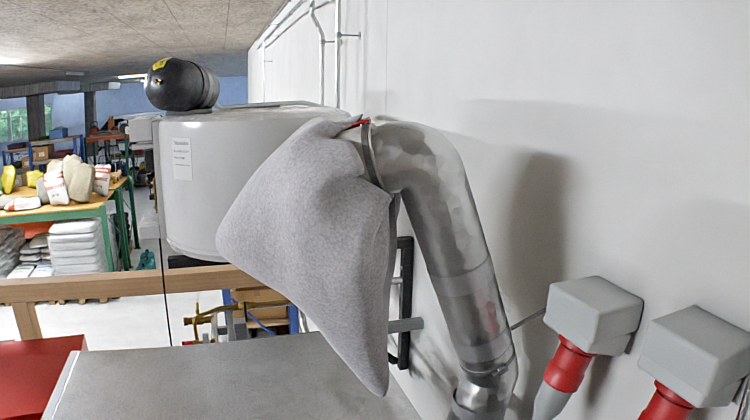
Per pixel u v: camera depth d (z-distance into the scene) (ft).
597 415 2.346
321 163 1.969
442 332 4.310
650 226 1.996
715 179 1.615
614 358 2.240
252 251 2.257
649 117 1.940
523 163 2.965
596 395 2.364
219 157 3.740
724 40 1.474
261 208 2.193
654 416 1.560
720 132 1.565
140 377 2.799
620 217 2.187
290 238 2.070
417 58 4.400
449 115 3.889
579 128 2.428
